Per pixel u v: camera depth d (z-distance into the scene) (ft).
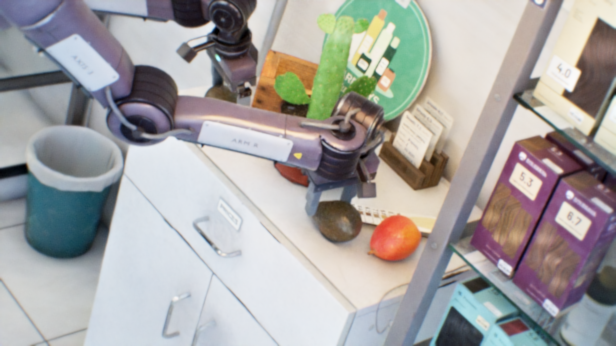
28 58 10.693
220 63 6.400
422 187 6.785
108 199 10.138
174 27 8.922
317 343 5.923
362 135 5.406
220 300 6.511
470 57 6.740
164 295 6.948
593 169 4.824
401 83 6.975
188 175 6.528
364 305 5.765
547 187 4.691
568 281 4.699
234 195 6.238
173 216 6.719
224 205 6.305
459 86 6.843
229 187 6.282
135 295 7.203
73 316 9.197
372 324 5.923
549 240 4.725
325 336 5.864
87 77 5.028
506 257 4.922
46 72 9.670
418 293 5.195
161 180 6.747
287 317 6.073
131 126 5.148
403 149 6.845
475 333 5.214
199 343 6.753
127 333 7.362
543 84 4.591
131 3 6.251
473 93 6.771
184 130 5.241
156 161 6.750
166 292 6.925
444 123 6.694
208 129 5.275
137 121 5.153
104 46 4.958
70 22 4.813
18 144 10.127
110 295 7.439
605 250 4.711
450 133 6.964
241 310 6.375
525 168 4.757
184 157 6.526
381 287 5.923
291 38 7.908
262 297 6.208
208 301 6.604
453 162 6.988
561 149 4.868
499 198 4.890
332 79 6.246
